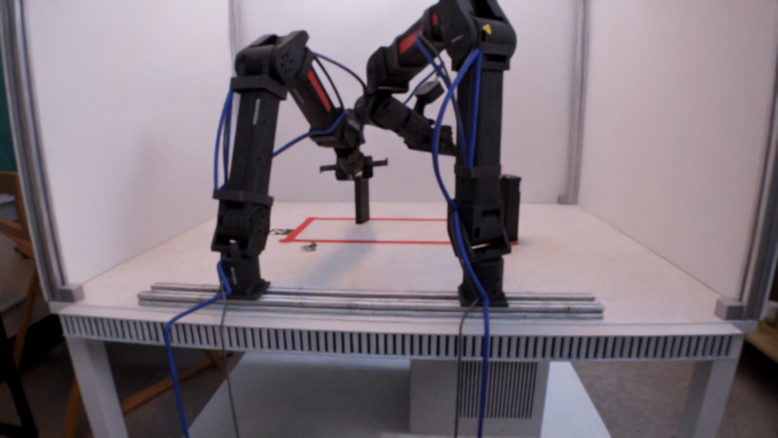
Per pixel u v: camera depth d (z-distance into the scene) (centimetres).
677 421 143.6
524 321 62.7
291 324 63.6
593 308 62.2
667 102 86.3
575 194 142.8
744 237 63.2
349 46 140.5
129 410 153.2
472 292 63.7
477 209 60.8
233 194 66.0
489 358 61.1
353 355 62.8
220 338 64.4
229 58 140.5
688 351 58.5
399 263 88.8
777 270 195.1
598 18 121.8
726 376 62.8
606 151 119.2
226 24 137.0
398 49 71.5
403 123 81.8
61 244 73.1
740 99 63.6
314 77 80.0
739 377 165.5
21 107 61.3
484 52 54.7
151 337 65.9
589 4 127.8
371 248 99.1
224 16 135.2
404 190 150.8
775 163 53.5
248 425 116.0
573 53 134.6
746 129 62.5
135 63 92.6
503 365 105.1
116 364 185.5
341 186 152.4
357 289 70.4
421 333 60.9
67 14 71.6
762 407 145.5
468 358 61.3
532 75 137.6
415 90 86.8
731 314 59.4
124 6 87.3
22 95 60.8
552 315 63.0
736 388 158.5
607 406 155.0
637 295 70.3
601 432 110.0
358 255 94.3
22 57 60.0
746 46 61.3
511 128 142.4
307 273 83.8
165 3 102.5
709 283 72.2
